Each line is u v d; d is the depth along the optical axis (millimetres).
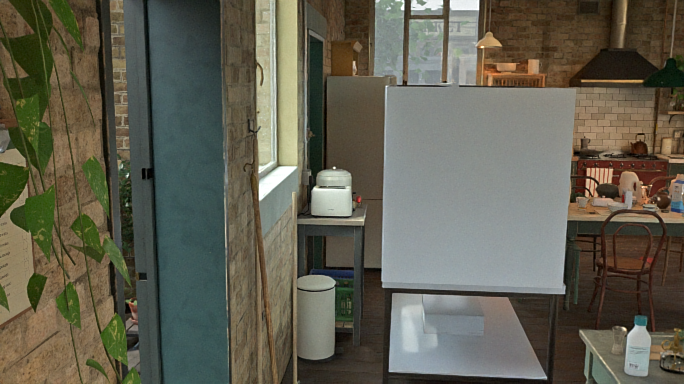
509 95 3121
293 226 3205
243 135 2680
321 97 5561
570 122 3115
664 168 7319
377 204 5858
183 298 2445
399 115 3186
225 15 2334
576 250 5064
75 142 1258
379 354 4170
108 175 1393
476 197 3219
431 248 3284
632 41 7681
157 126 2340
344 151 5800
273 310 3467
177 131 2338
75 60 1246
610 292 5438
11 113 1037
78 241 1277
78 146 1270
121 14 4176
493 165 3184
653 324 4480
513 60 7825
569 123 3117
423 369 3442
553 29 7728
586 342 2463
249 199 2816
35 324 1126
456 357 3595
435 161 3207
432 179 3224
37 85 765
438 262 3293
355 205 4570
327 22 5900
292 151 4172
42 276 717
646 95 7757
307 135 4522
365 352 4197
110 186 1397
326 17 5780
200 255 2411
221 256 2405
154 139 2350
